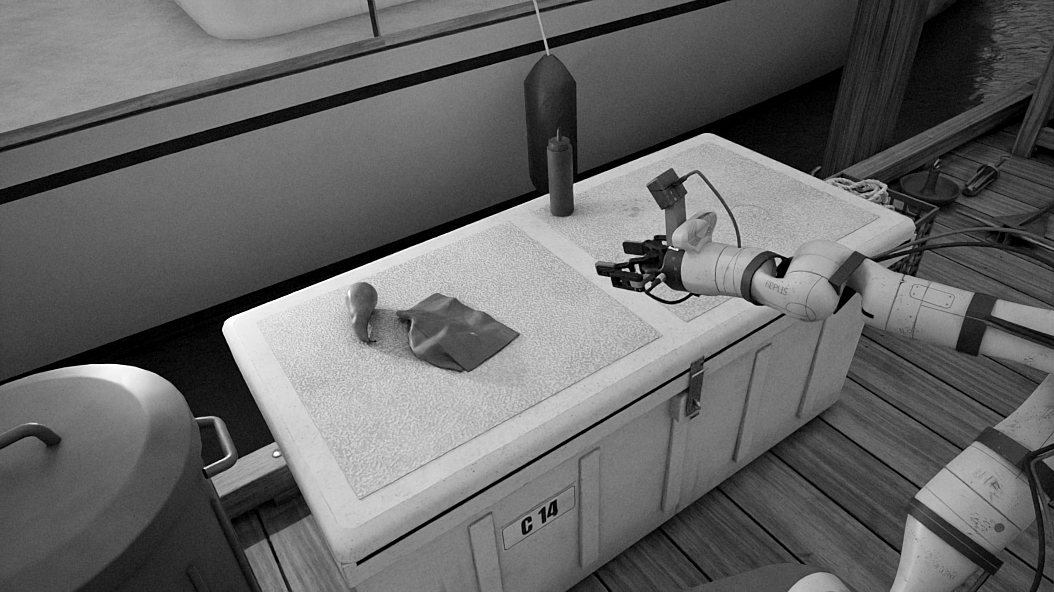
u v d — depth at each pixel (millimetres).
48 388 1026
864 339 2050
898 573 752
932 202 2557
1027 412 754
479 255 1459
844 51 4370
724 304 1284
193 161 2222
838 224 1477
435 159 2833
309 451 1055
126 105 1998
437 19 2534
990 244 766
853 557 1497
